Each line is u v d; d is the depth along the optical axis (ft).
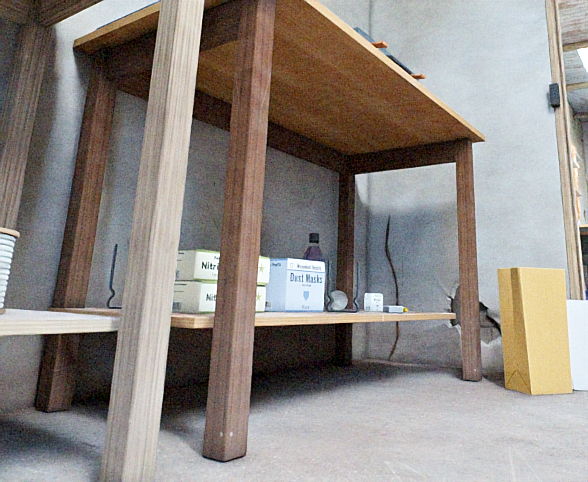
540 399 4.441
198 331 4.777
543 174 6.310
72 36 4.107
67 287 3.572
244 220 2.798
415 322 6.789
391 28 8.112
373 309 5.381
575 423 3.569
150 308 2.254
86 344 3.897
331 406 3.885
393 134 5.968
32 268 3.647
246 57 3.071
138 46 3.837
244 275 2.748
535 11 6.847
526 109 6.615
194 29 2.668
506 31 7.017
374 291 7.226
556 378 4.781
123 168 4.340
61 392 3.452
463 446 2.916
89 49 4.099
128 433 2.103
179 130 2.506
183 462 2.487
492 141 6.768
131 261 2.344
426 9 7.828
